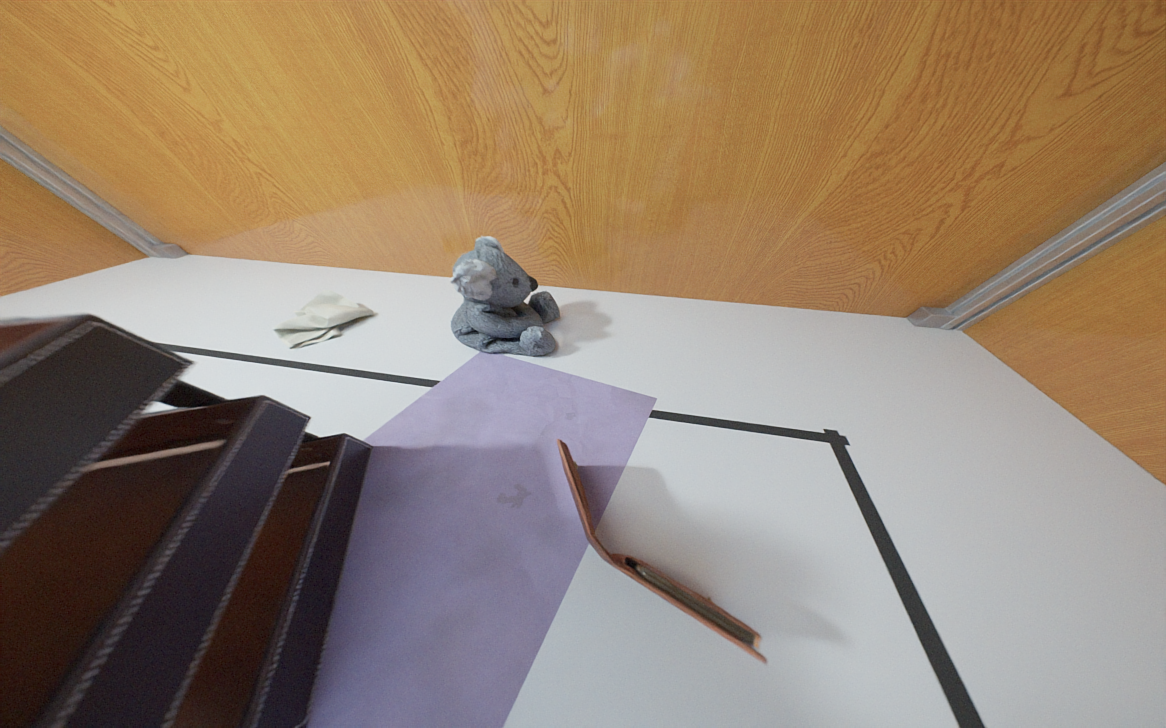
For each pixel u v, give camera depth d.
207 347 0.467
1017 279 0.436
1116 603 0.232
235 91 0.424
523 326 0.443
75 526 0.185
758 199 0.431
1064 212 0.383
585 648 0.209
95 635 0.118
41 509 0.113
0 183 0.562
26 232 0.595
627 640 0.212
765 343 0.493
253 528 0.184
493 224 0.539
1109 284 0.374
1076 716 0.188
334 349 0.467
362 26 0.344
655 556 0.253
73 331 0.135
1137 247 0.359
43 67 0.439
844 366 0.450
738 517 0.279
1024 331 0.446
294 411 0.241
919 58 0.296
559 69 0.347
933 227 0.424
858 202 0.413
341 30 0.350
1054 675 0.202
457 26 0.331
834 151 0.370
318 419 0.361
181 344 0.472
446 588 0.234
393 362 0.445
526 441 0.340
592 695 0.192
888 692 0.195
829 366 0.450
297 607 0.196
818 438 0.348
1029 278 0.430
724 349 0.479
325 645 0.207
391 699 0.189
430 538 0.261
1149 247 0.350
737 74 0.327
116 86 0.445
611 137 0.396
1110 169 0.342
